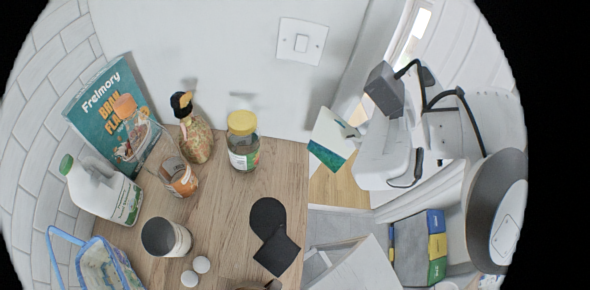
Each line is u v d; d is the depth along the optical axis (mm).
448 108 87
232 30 234
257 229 352
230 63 299
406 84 900
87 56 185
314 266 1077
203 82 348
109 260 259
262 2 182
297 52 251
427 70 106
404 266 860
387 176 147
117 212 266
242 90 359
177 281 284
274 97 364
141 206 361
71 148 221
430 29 431
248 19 213
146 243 237
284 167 442
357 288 419
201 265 280
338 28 197
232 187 407
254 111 413
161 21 204
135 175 392
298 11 188
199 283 289
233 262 320
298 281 303
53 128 149
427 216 790
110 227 317
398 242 1045
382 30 158
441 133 103
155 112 457
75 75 173
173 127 495
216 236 346
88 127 205
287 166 444
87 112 192
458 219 602
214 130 493
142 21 194
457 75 356
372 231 1209
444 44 365
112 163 298
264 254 326
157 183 397
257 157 390
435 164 629
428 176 692
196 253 322
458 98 75
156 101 413
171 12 191
